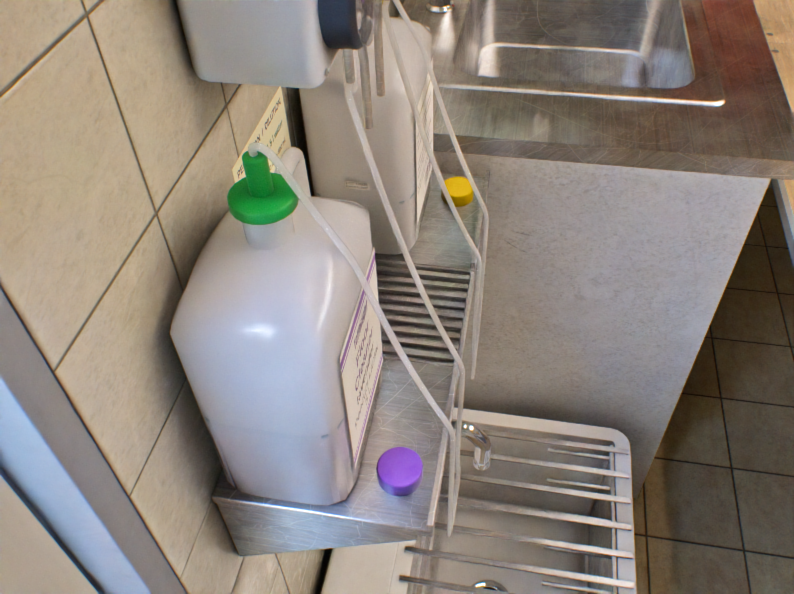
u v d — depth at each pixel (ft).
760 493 5.284
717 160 3.187
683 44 3.956
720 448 5.556
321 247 1.827
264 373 1.752
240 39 1.714
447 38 3.979
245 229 1.775
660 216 3.456
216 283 1.767
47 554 0.887
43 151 1.300
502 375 4.534
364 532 2.277
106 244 1.535
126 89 1.546
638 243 3.596
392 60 2.527
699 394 5.914
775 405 5.820
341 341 1.823
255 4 1.644
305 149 2.859
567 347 4.239
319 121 2.582
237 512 2.338
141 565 1.855
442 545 4.970
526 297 4.005
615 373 4.329
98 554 1.788
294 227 1.850
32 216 1.290
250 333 1.713
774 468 5.424
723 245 3.512
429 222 3.159
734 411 5.788
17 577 0.801
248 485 2.194
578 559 4.876
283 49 1.713
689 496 5.284
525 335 4.230
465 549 4.946
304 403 1.822
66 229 1.392
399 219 2.860
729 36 3.926
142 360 1.744
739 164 3.182
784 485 5.324
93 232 1.483
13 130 1.218
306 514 2.229
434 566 4.869
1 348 1.246
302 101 2.565
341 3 1.648
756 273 6.868
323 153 2.680
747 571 4.892
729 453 5.528
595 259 3.720
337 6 1.653
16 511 0.823
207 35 1.722
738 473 5.402
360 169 2.699
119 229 1.579
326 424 1.914
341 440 2.021
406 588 3.819
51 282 1.365
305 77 1.756
